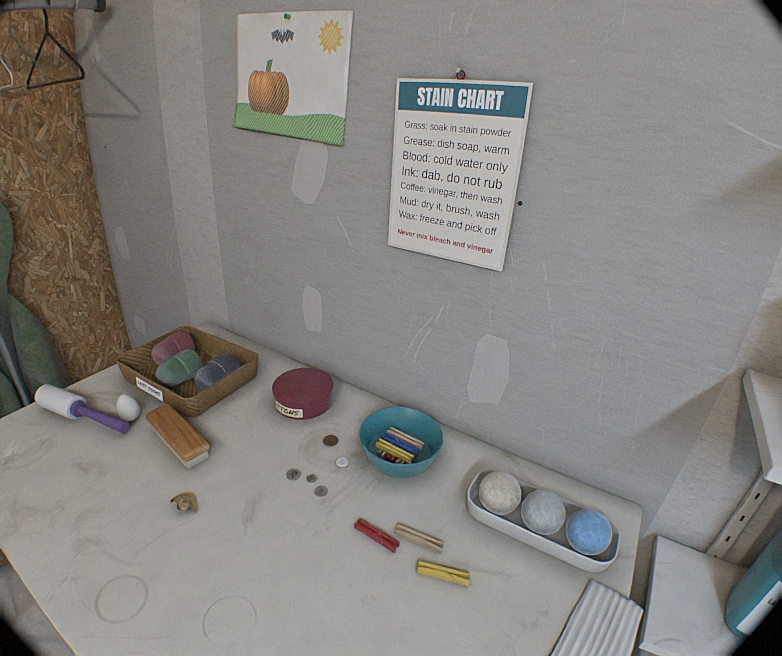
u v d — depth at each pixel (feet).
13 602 3.798
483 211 2.094
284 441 2.549
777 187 1.432
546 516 1.917
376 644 1.548
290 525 2.029
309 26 2.263
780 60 1.262
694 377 1.846
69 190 4.020
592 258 1.925
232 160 2.972
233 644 1.505
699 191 1.596
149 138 3.427
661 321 1.850
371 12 2.056
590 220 1.872
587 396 2.171
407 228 2.362
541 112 1.820
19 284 3.840
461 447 2.575
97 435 2.469
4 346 3.585
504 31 1.773
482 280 2.265
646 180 1.692
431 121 2.073
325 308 2.990
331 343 3.085
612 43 1.573
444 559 1.903
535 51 1.739
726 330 1.708
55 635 3.613
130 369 2.820
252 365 3.018
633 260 1.830
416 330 2.622
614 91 1.636
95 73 3.570
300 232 2.860
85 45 3.523
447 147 2.077
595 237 1.886
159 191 3.603
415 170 2.213
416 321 2.598
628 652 1.484
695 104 1.495
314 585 1.760
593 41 1.607
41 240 3.918
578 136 1.775
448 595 1.745
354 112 2.319
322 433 2.629
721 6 1.309
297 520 2.058
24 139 3.519
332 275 2.841
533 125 1.858
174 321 4.245
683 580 1.897
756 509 1.817
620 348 1.994
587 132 1.750
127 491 2.122
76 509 1.980
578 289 2.009
